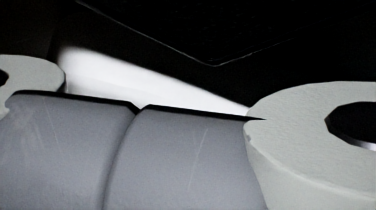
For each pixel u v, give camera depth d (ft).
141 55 0.432
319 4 0.248
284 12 0.259
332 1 0.244
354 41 0.481
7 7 0.486
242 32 0.283
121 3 0.272
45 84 0.182
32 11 0.489
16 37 0.546
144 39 0.438
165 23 0.285
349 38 0.476
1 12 0.497
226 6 0.262
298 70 0.497
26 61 0.206
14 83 0.183
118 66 0.427
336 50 0.501
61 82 0.185
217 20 0.275
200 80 0.434
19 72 0.194
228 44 0.297
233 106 0.436
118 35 0.440
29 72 0.194
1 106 0.164
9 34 0.541
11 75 0.191
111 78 0.424
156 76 0.426
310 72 0.554
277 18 0.265
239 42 0.293
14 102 0.165
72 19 0.461
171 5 0.268
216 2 0.260
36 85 0.181
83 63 0.433
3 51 0.583
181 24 0.284
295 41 0.494
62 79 0.187
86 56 0.435
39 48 0.567
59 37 0.461
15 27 0.524
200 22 0.279
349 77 0.555
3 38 0.551
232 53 0.305
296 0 0.248
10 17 0.505
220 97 0.434
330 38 0.481
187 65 0.436
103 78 0.425
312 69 0.547
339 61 0.523
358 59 0.514
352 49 0.496
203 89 0.432
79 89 0.443
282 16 0.263
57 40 0.461
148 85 0.422
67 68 0.437
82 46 0.441
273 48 0.512
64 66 0.439
